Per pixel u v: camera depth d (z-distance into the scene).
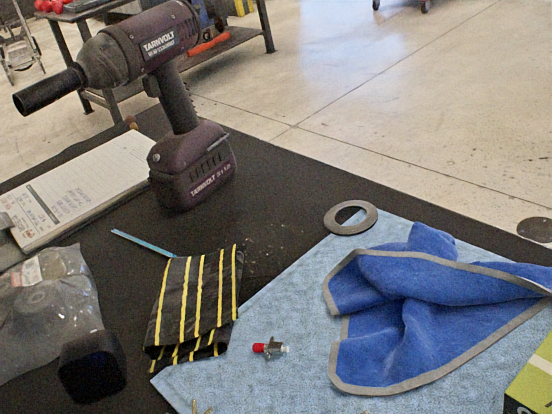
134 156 0.969
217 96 4.377
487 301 0.506
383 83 3.820
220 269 0.644
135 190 0.878
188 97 0.784
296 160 0.851
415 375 0.459
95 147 1.091
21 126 4.912
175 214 0.800
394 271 0.528
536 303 0.501
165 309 0.595
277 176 0.823
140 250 0.742
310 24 5.476
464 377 0.458
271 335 0.549
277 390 0.491
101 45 0.657
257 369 0.517
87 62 0.656
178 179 0.769
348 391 0.468
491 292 0.504
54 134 4.529
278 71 4.534
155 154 0.776
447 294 0.509
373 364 0.485
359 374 0.478
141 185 0.877
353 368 0.482
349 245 0.639
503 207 2.389
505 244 0.587
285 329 0.551
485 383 0.449
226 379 0.516
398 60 4.114
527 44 3.803
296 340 0.536
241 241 0.705
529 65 3.516
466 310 0.514
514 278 0.500
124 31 0.681
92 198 0.870
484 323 0.496
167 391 0.521
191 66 4.507
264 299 0.596
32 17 10.219
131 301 0.654
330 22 5.370
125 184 0.884
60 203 0.882
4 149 4.509
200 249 0.711
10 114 5.304
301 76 4.311
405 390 0.455
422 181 2.701
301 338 0.537
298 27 5.487
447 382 0.458
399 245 0.587
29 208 0.893
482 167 2.681
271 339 0.531
